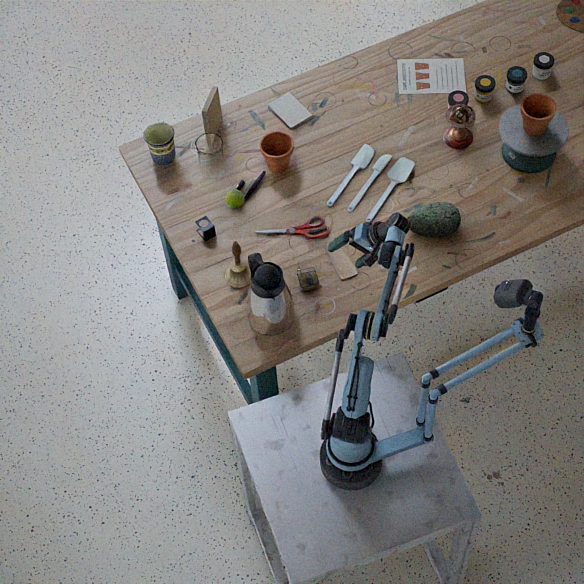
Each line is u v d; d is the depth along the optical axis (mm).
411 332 3904
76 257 4135
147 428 3739
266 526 3389
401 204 3261
